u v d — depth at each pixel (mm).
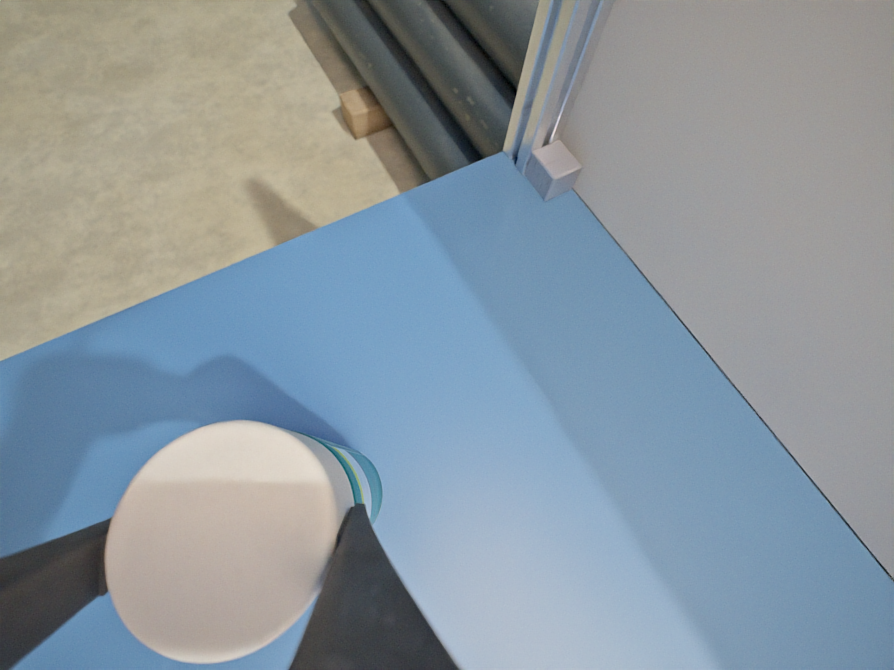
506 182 478
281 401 375
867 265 269
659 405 394
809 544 357
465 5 992
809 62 249
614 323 422
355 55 1306
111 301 1178
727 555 350
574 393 393
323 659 71
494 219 459
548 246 450
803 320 319
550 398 390
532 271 438
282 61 1555
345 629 79
